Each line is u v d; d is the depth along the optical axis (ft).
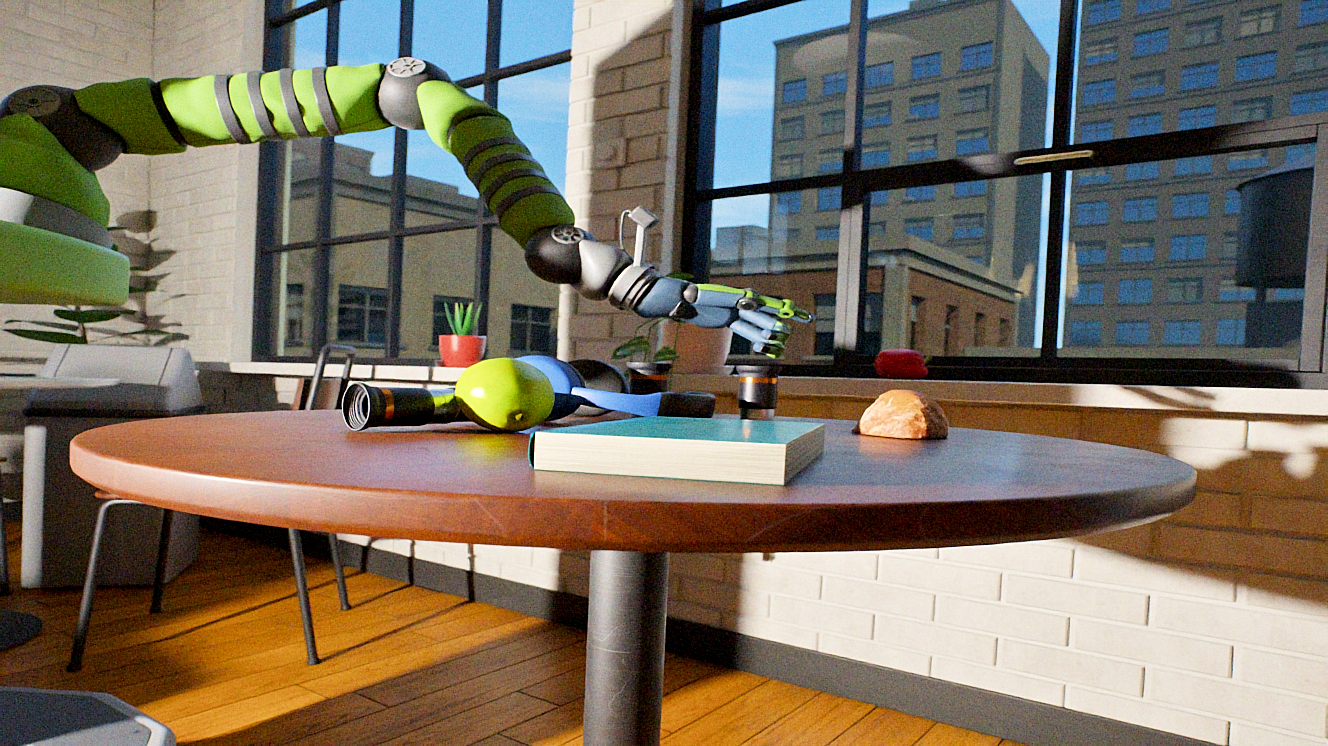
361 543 8.533
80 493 7.354
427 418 1.932
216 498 1.081
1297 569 4.076
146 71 11.329
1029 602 4.789
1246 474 4.199
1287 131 4.334
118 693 5.134
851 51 5.762
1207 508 4.291
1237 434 4.219
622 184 6.564
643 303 2.794
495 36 7.919
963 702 4.962
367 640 6.286
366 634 6.427
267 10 10.161
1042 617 4.748
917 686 5.125
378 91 3.265
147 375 7.682
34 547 7.284
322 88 3.190
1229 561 4.235
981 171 5.230
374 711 4.981
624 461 1.196
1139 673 4.466
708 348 5.453
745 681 5.664
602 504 0.959
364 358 8.941
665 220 6.374
